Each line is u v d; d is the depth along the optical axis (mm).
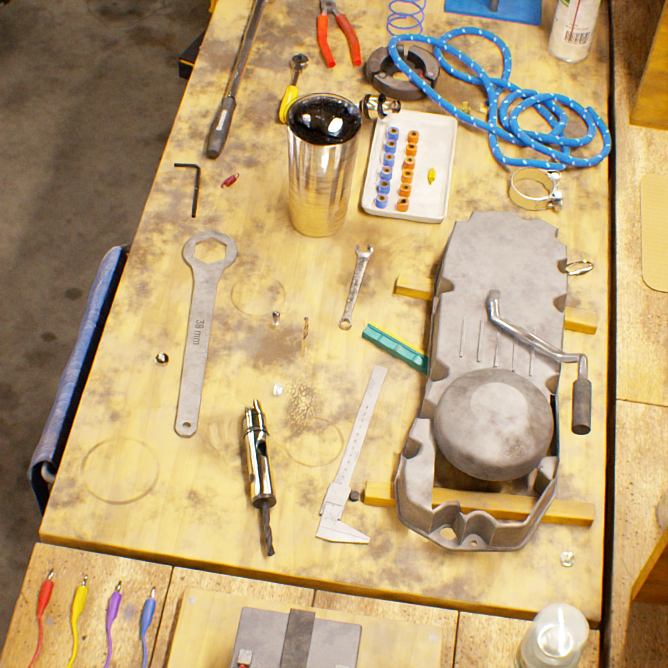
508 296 1429
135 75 3038
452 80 1757
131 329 1448
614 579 1282
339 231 1562
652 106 1690
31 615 1218
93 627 1215
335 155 1427
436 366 1377
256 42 1784
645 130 1718
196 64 1747
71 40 3111
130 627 1218
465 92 1741
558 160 1668
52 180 2800
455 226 1493
